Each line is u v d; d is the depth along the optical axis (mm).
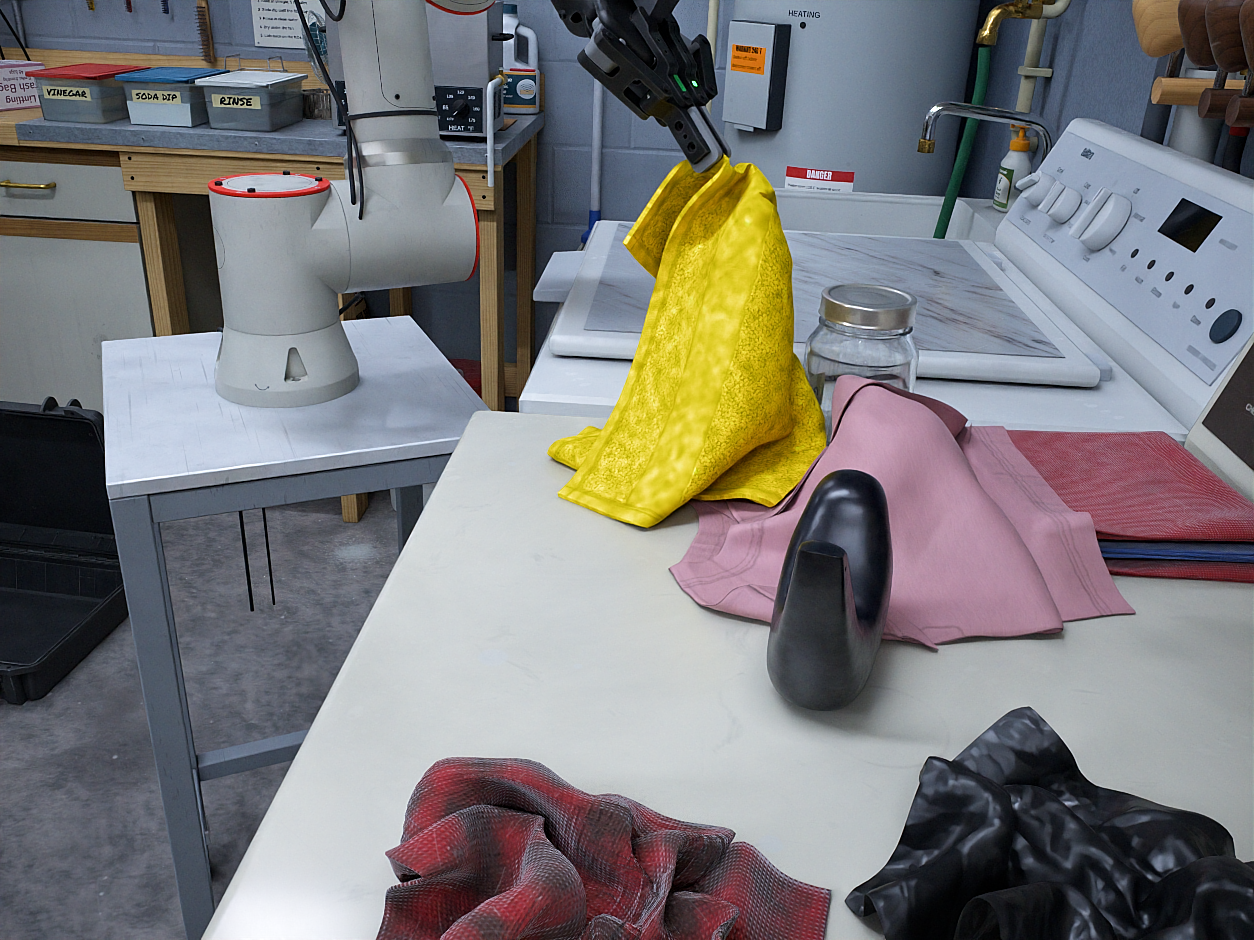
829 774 490
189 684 2010
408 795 466
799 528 547
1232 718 539
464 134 2206
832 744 509
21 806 1710
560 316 1035
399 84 1097
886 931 381
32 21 2751
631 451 728
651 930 386
